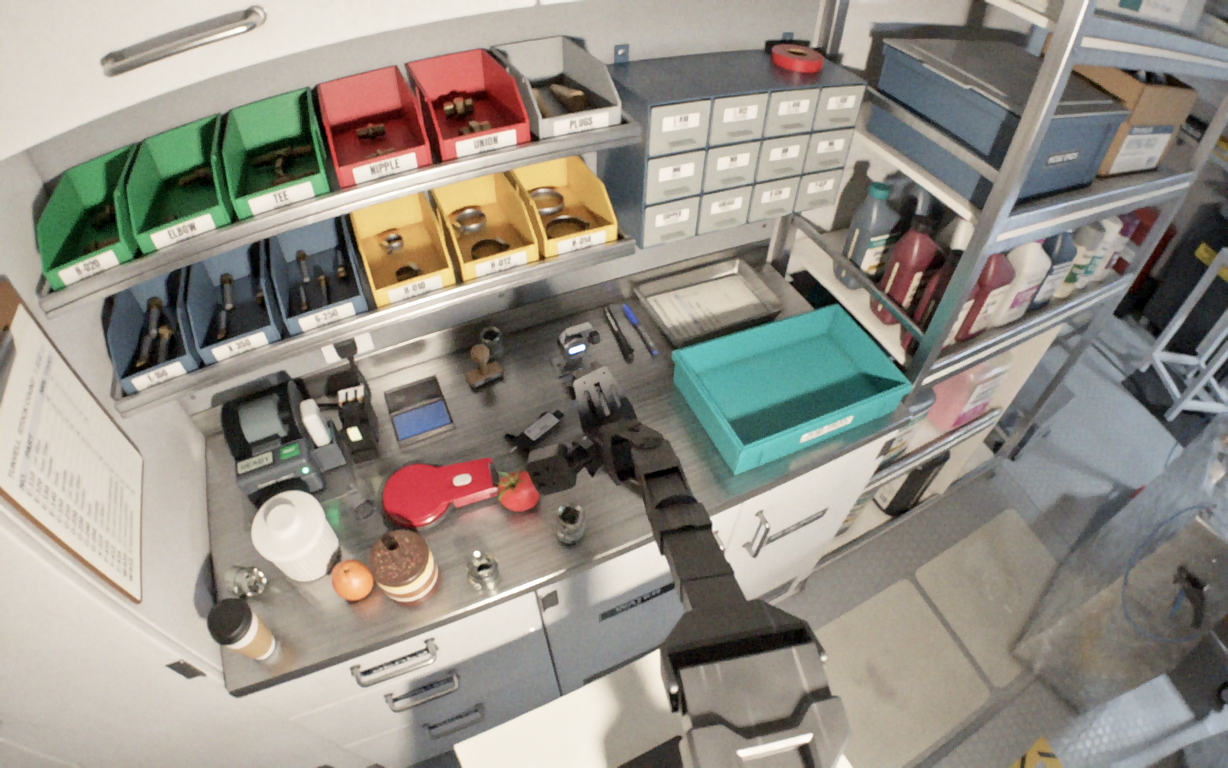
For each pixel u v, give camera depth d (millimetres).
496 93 738
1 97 310
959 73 810
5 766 619
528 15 738
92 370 629
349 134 727
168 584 670
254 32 393
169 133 616
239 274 802
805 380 1099
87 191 602
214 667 714
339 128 729
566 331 1056
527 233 818
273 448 860
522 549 877
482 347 1030
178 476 817
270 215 584
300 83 667
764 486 961
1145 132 959
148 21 342
